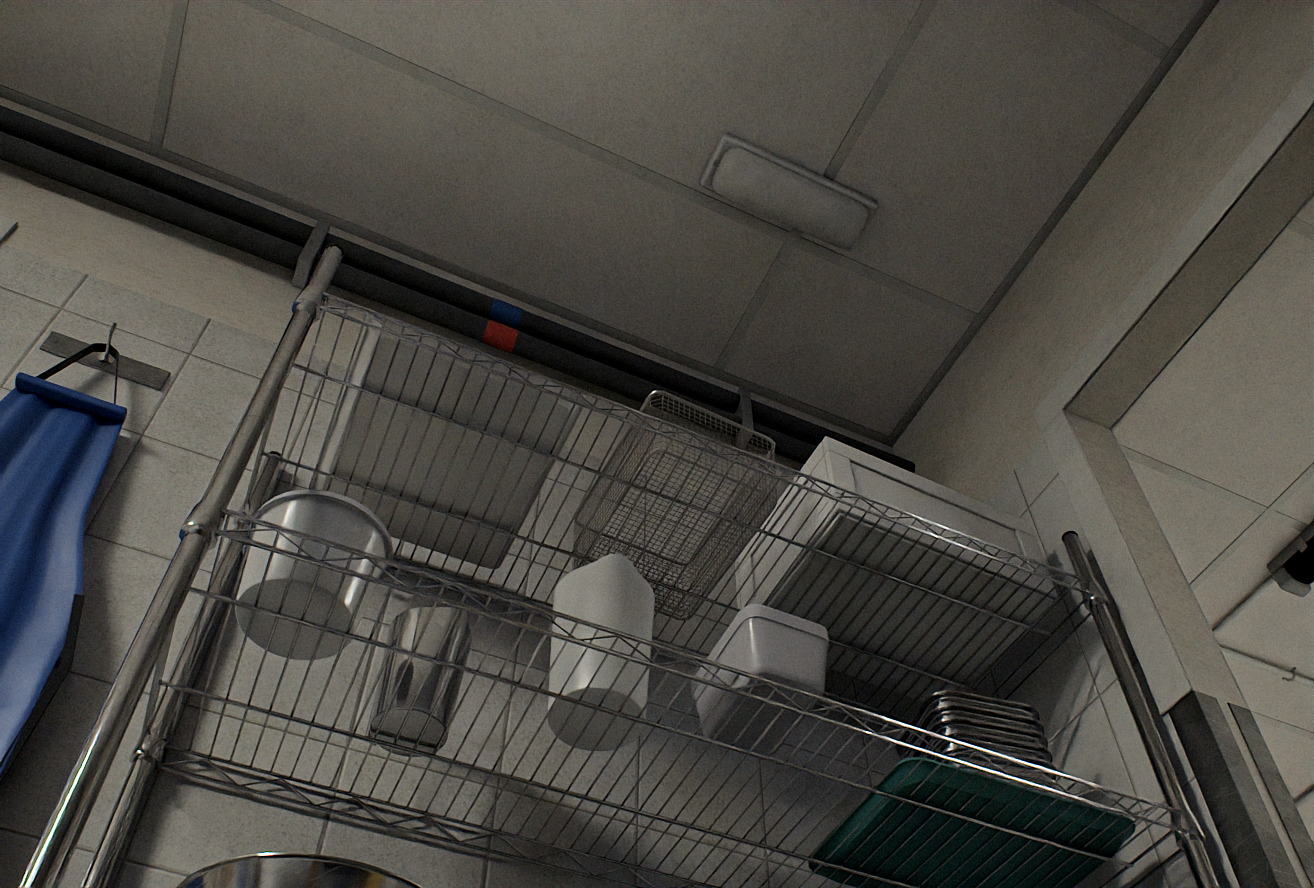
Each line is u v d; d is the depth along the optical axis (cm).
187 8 188.4
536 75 195.9
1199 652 152.3
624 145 203.9
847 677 185.2
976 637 171.1
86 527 141.3
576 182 208.4
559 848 137.3
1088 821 135.5
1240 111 173.2
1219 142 175.7
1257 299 224.8
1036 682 175.0
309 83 196.7
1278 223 169.6
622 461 148.7
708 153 204.9
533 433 146.1
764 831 154.3
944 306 225.3
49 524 136.6
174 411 162.1
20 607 126.4
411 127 201.8
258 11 188.9
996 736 146.5
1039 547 185.6
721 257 218.4
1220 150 174.9
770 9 189.0
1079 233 205.5
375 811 131.0
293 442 168.1
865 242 216.5
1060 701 168.3
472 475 150.6
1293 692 302.4
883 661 174.6
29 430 145.5
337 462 148.7
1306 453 249.9
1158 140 191.6
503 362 138.1
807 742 170.3
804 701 136.9
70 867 111.4
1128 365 186.0
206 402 166.2
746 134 202.7
